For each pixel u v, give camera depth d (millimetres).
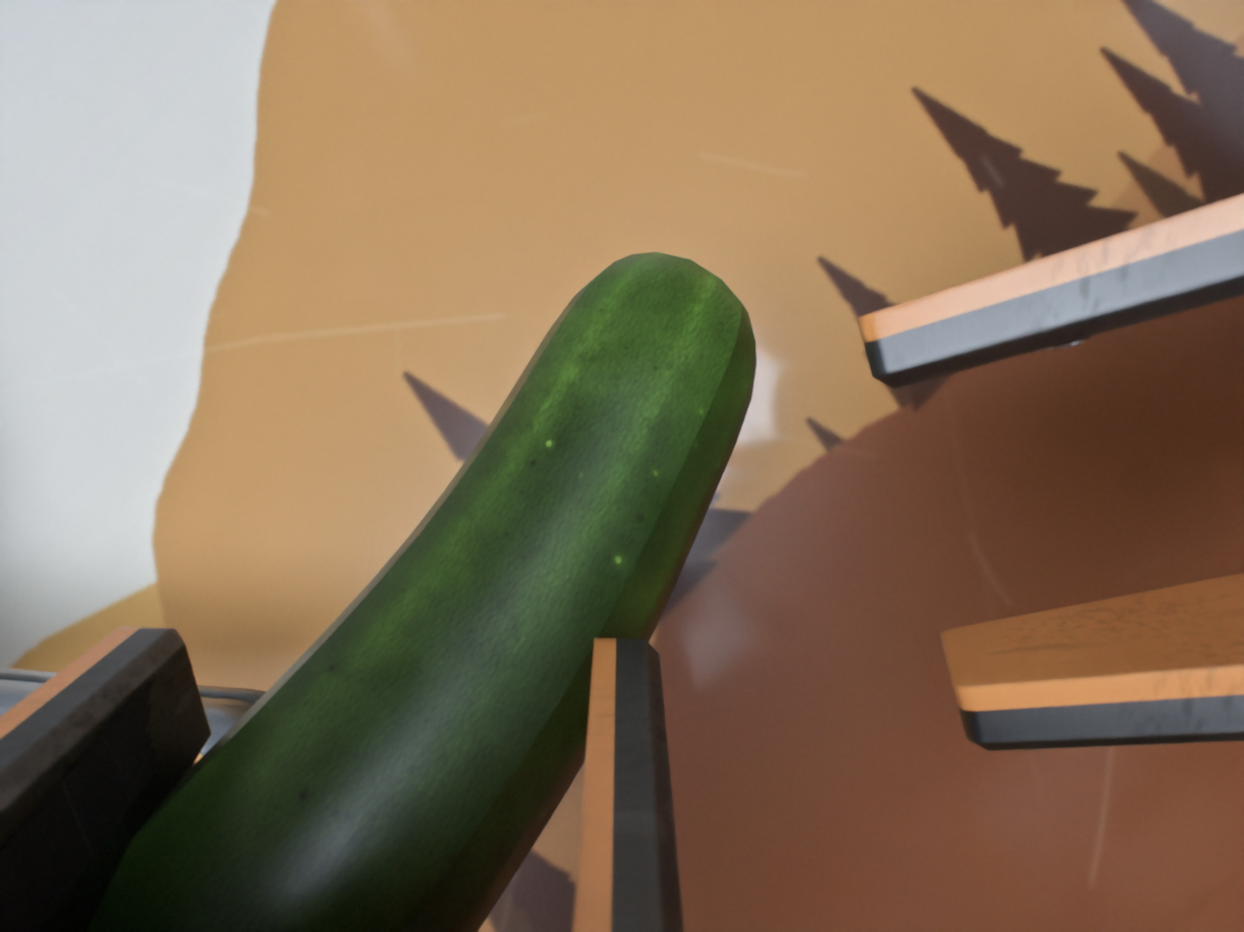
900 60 242
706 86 245
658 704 86
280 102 252
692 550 242
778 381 242
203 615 249
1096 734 78
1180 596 92
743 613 241
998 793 236
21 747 75
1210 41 238
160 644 95
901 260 241
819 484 240
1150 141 238
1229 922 231
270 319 250
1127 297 71
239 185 252
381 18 251
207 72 253
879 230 241
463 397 247
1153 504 235
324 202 250
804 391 241
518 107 248
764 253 243
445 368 247
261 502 249
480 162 248
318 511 248
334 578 247
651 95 246
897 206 241
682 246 244
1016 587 237
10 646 252
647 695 86
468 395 247
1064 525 237
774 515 241
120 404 252
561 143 247
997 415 238
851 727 238
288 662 247
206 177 252
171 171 253
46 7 257
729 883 239
